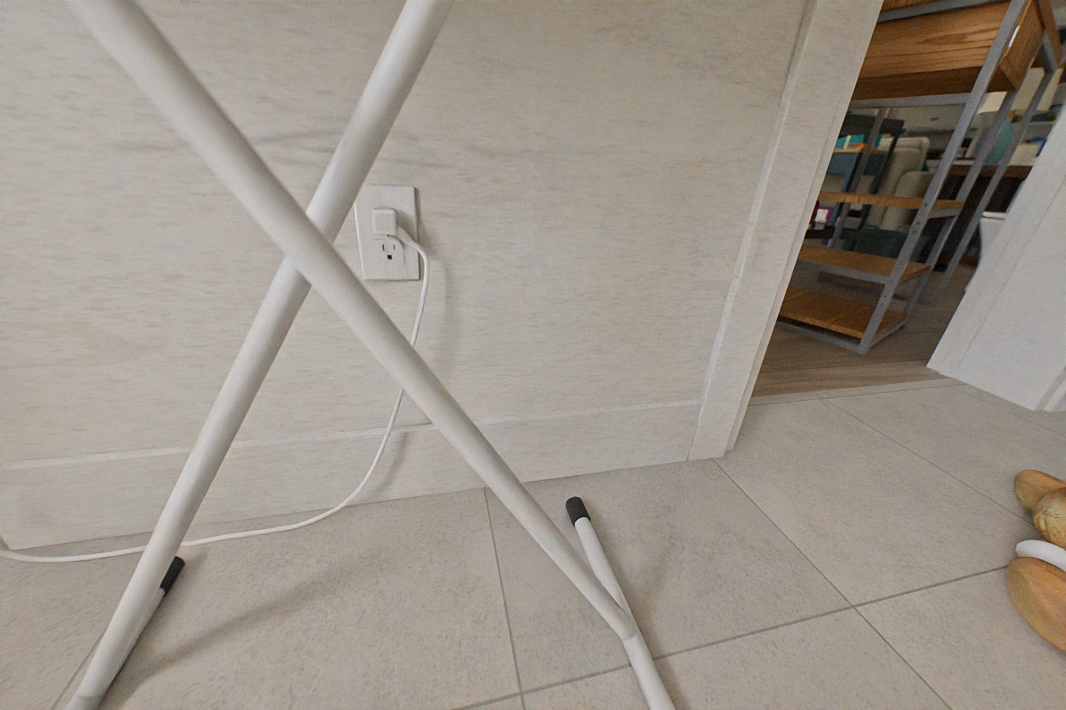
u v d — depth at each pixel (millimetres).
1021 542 602
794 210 591
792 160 556
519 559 560
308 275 216
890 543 621
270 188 195
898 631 499
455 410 275
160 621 462
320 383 547
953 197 3141
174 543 334
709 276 623
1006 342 1070
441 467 639
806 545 609
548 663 445
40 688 400
